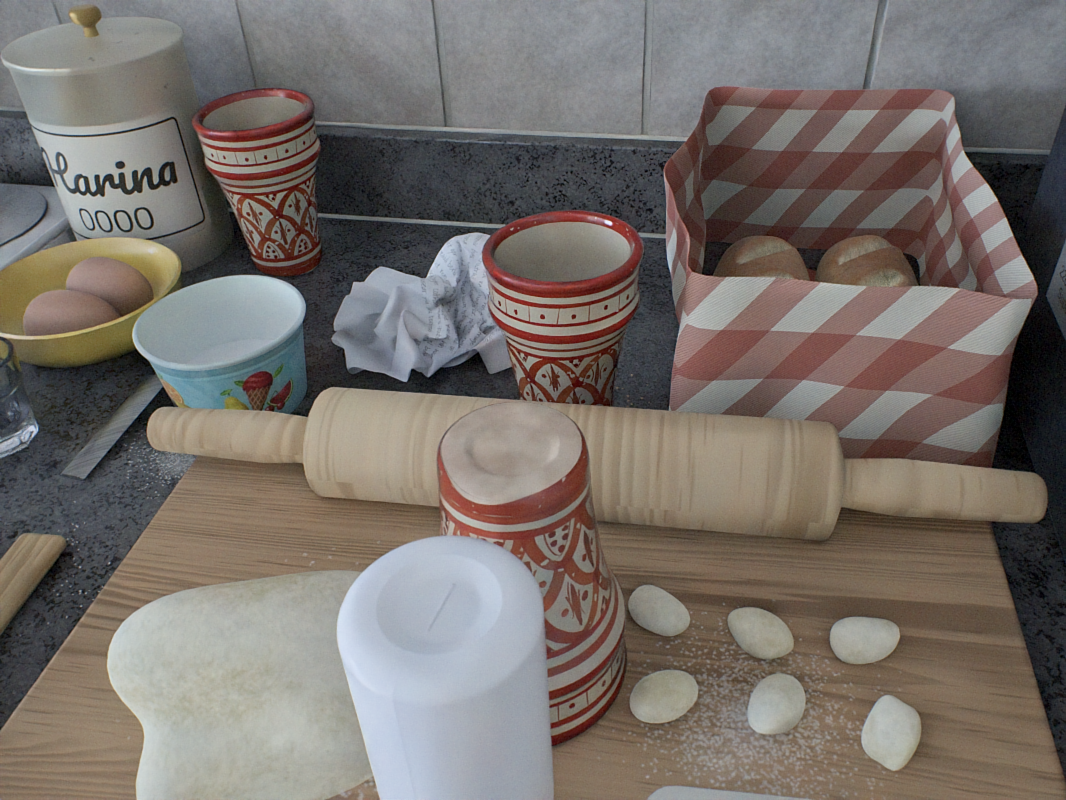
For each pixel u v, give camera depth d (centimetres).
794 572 41.1
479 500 28.7
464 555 24.7
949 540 42.3
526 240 48.6
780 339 43.9
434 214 73.1
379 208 73.7
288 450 44.4
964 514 40.2
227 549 43.5
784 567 41.4
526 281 42.9
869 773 33.6
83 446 53.0
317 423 42.7
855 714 35.5
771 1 60.8
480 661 22.0
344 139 70.6
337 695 33.5
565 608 31.8
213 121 63.7
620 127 67.9
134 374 58.4
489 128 69.9
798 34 61.7
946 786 33.1
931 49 60.8
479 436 31.2
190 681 32.3
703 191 66.9
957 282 54.8
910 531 42.8
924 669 37.0
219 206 69.5
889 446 45.8
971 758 33.9
